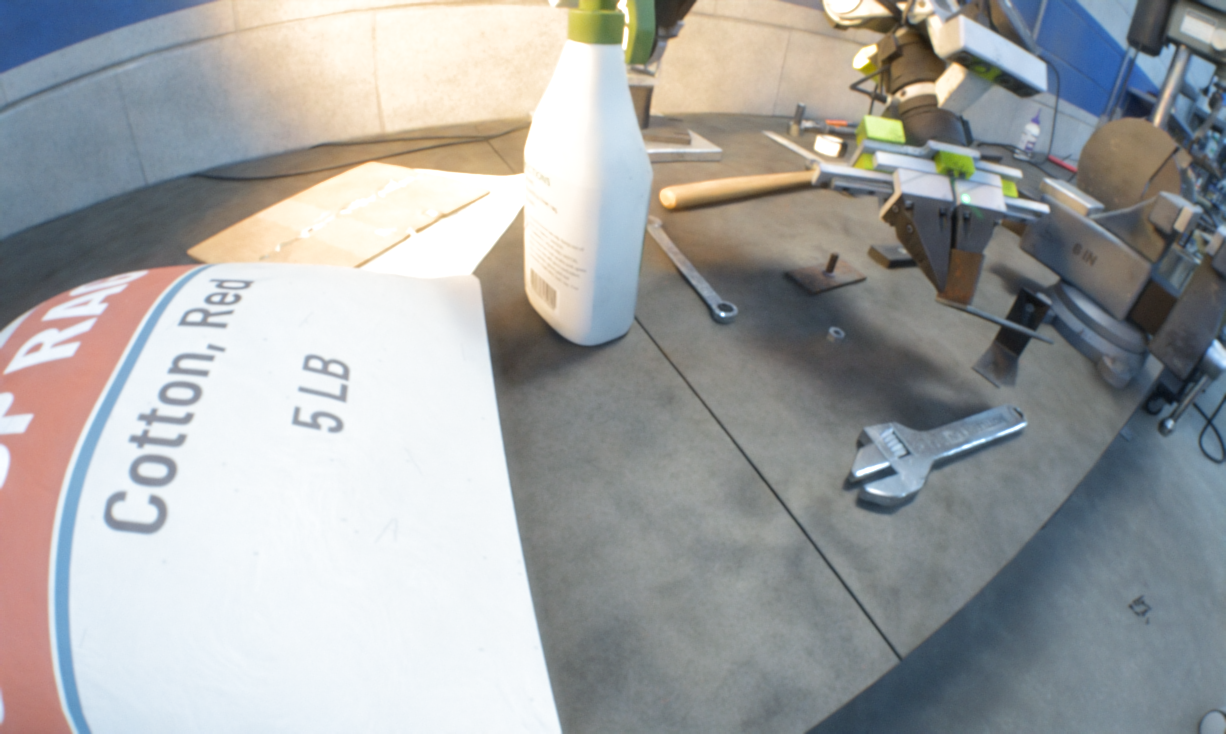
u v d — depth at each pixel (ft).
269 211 1.640
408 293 0.893
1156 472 4.723
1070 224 1.496
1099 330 1.429
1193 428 5.531
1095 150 2.274
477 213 1.711
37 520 0.312
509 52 2.429
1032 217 1.060
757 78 3.164
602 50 0.854
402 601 0.479
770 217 1.926
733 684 0.676
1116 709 2.608
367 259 1.416
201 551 0.386
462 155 2.166
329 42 1.983
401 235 1.531
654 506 0.908
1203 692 2.497
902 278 1.686
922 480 0.944
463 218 1.674
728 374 1.197
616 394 1.113
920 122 1.062
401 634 0.454
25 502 0.313
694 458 1.000
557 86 0.923
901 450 1.001
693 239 1.701
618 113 0.927
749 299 1.452
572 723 0.619
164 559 0.362
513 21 2.323
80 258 1.383
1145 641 3.029
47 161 1.503
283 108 2.074
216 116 1.917
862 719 2.832
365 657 0.415
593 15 0.810
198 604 0.357
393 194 1.759
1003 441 1.107
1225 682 2.499
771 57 3.091
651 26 0.775
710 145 2.380
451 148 2.237
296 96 2.071
